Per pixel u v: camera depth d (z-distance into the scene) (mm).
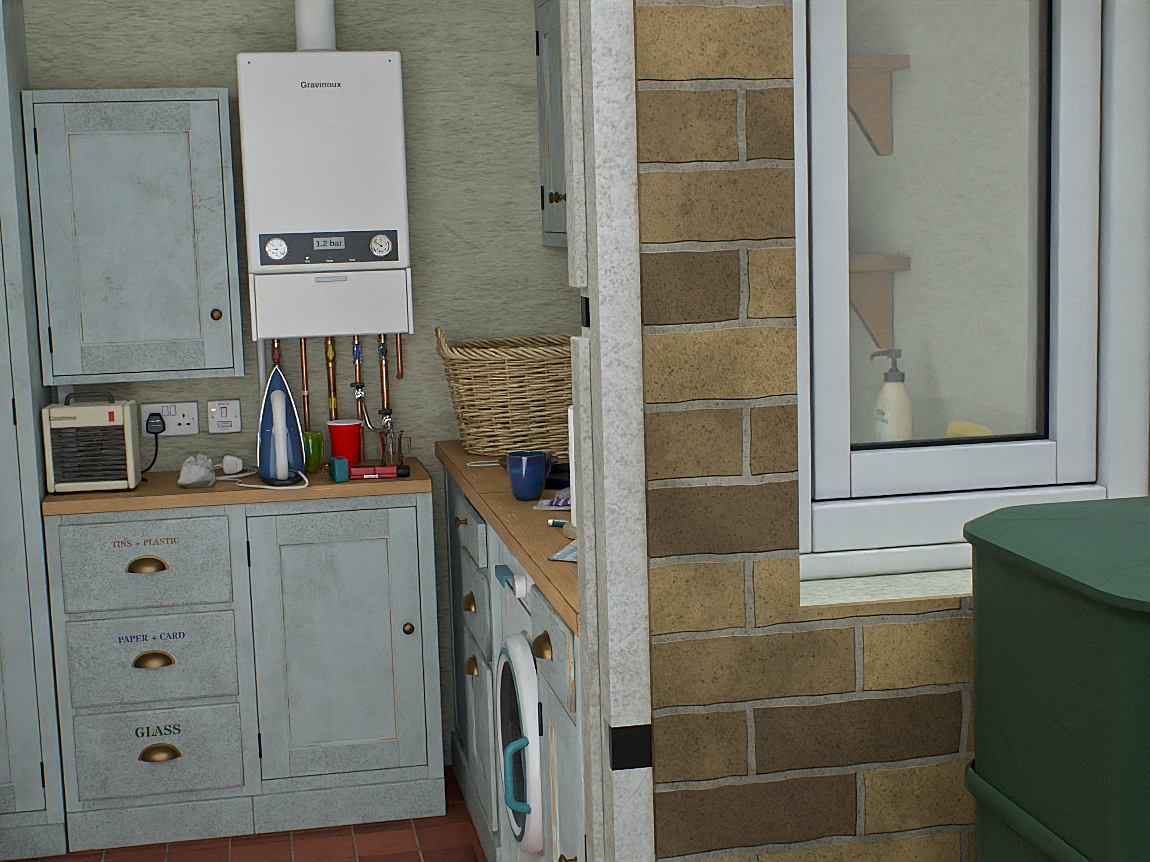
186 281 4178
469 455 4256
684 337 1577
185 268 4173
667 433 1586
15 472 3963
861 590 1708
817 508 1745
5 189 3875
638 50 1533
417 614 4214
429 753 4268
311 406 4473
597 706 1672
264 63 4045
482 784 3971
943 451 1786
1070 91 1761
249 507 4096
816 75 1704
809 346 1722
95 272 4132
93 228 4118
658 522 1596
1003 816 1463
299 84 4067
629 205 1562
